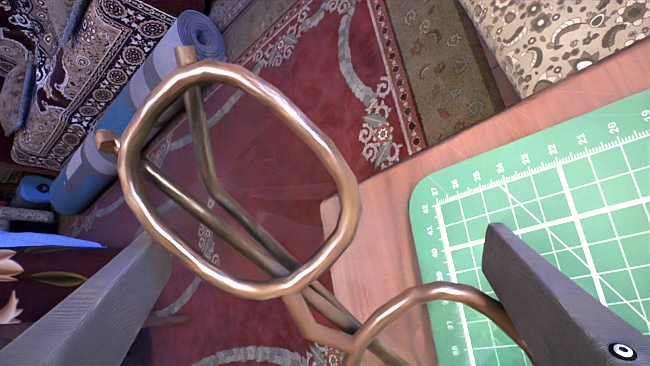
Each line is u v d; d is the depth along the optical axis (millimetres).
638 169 135
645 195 133
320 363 1102
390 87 1081
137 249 93
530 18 458
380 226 207
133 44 1858
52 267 1377
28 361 60
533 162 158
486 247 106
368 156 1097
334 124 1203
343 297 216
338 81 1219
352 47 1200
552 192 152
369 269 208
